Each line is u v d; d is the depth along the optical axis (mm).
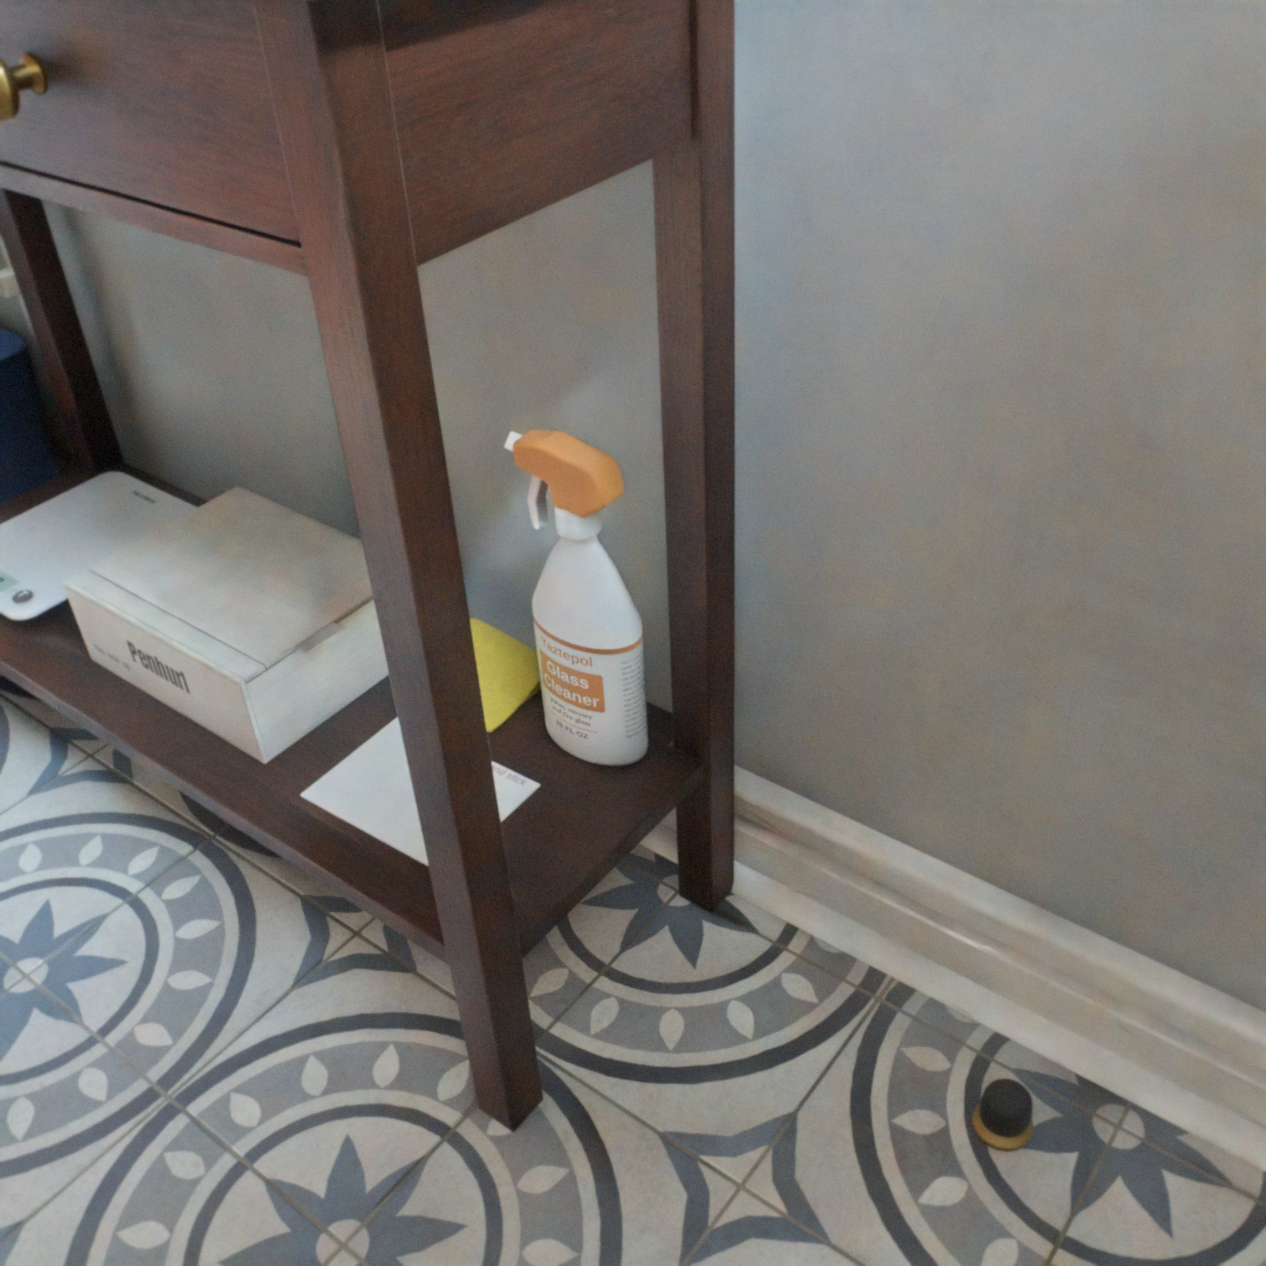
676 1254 887
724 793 1059
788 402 870
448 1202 924
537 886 921
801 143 765
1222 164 629
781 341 848
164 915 1150
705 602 924
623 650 944
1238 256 646
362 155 542
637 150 696
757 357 867
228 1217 921
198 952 1115
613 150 680
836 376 835
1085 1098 967
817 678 989
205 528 1163
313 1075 1012
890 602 905
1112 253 685
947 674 907
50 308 1320
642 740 1006
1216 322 670
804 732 1030
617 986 1068
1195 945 894
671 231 773
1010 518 809
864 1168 931
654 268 882
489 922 834
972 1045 1009
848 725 995
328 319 591
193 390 1341
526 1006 913
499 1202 922
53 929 1142
